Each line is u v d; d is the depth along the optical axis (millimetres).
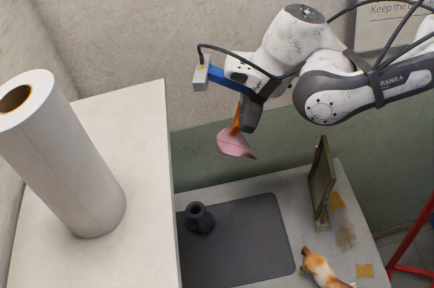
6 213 435
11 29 529
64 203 351
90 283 371
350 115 523
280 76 599
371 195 1398
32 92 294
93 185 364
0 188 434
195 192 1114
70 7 652
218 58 805
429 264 1593
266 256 927
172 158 1041
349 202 988
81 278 377
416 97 989
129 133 527
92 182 361
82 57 746
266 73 586
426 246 1664
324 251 904
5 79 495
